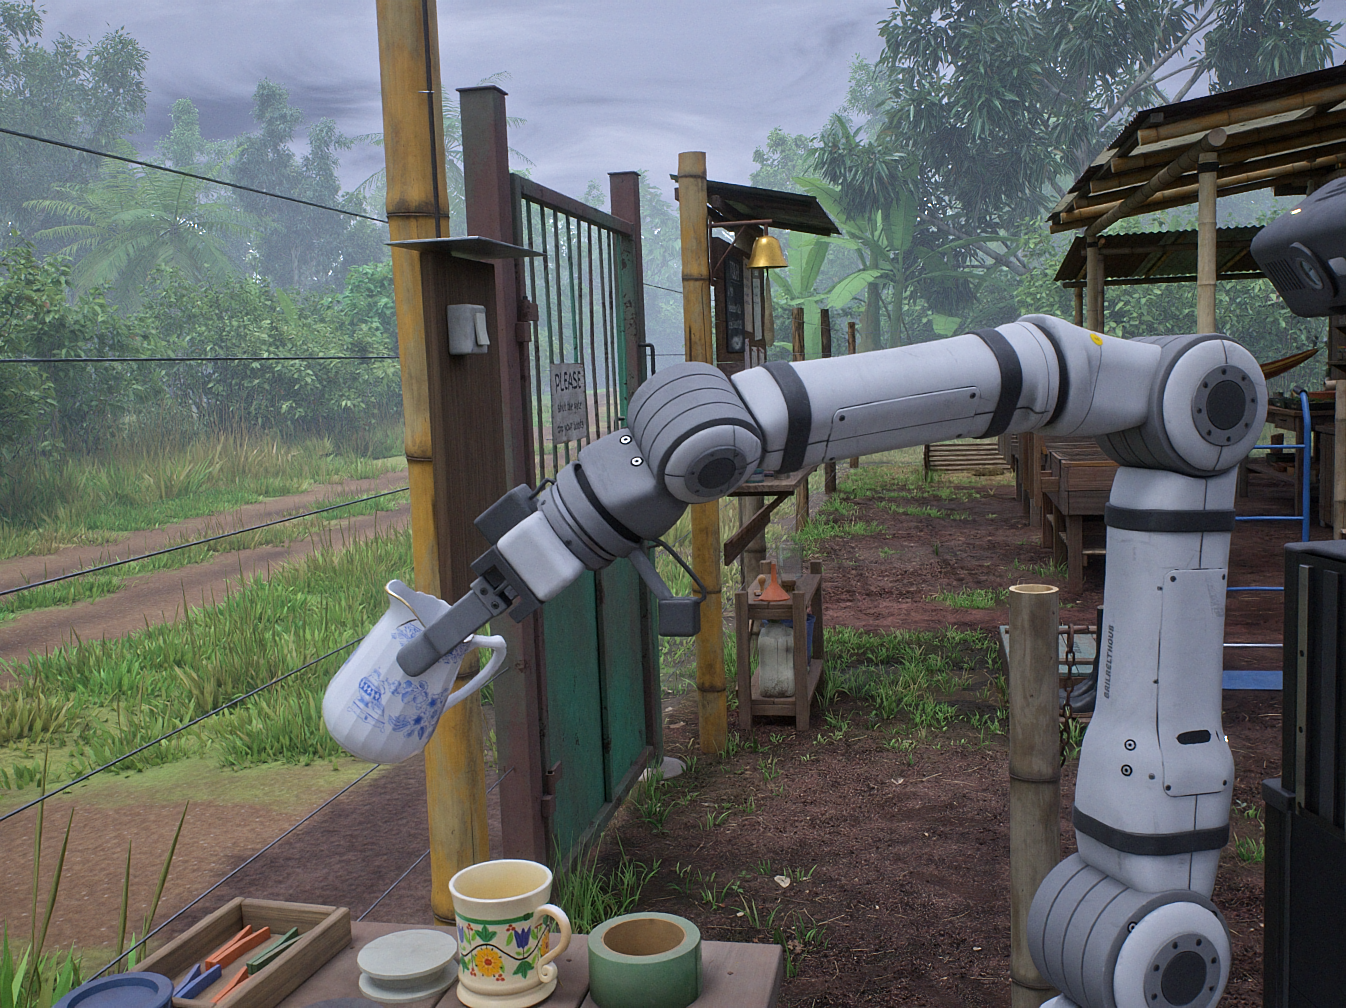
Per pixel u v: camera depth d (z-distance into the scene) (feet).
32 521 41.722
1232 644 16.891
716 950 3.858
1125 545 2.940
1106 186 26.920
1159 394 2.805
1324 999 3.124
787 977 9.018
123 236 130.956
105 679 19.258
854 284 67.240
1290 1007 3.272
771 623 15.233
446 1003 3.601
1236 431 2.836
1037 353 2.699
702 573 14.058
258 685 18.172
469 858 6.505
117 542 37.659
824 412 2.545
